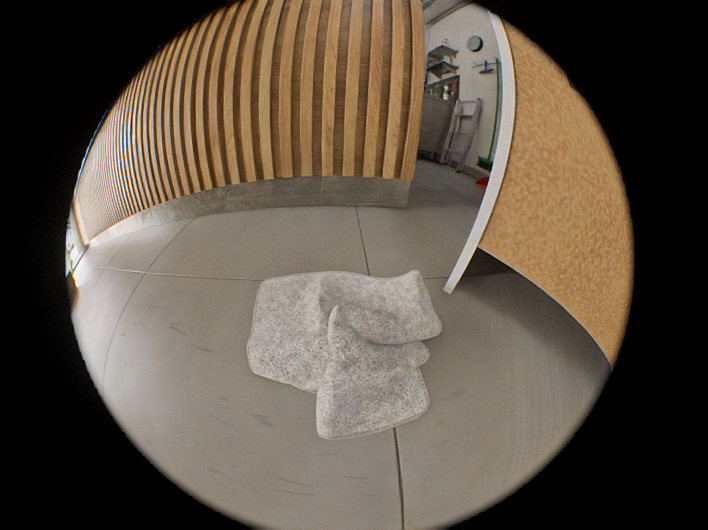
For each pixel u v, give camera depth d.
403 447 0.108
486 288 0.289
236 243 0.367
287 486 0.060
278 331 0.209
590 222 0.059
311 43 0.190
